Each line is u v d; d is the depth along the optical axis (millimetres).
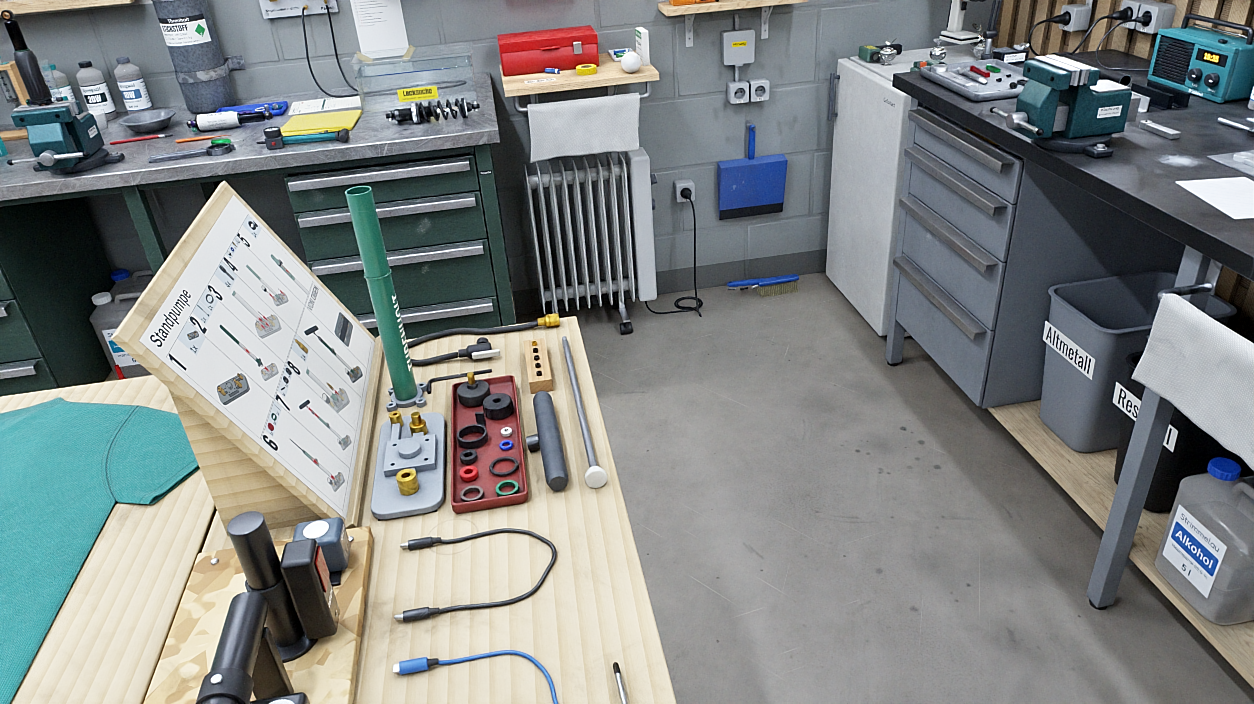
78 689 828
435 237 2402
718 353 2931
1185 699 1692
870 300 2923
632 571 912
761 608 1962
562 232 3140
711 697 1769
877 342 2922
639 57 2563
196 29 2477
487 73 2799
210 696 648
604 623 854
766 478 2352
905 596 1963
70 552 990
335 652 822
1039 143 1781
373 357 1312
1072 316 1988
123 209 2841
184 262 999
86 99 2564
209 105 2573
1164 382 1441
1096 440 2065
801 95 3035
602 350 3001
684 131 3029
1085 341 1958
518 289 3223
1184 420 1746
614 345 3025
